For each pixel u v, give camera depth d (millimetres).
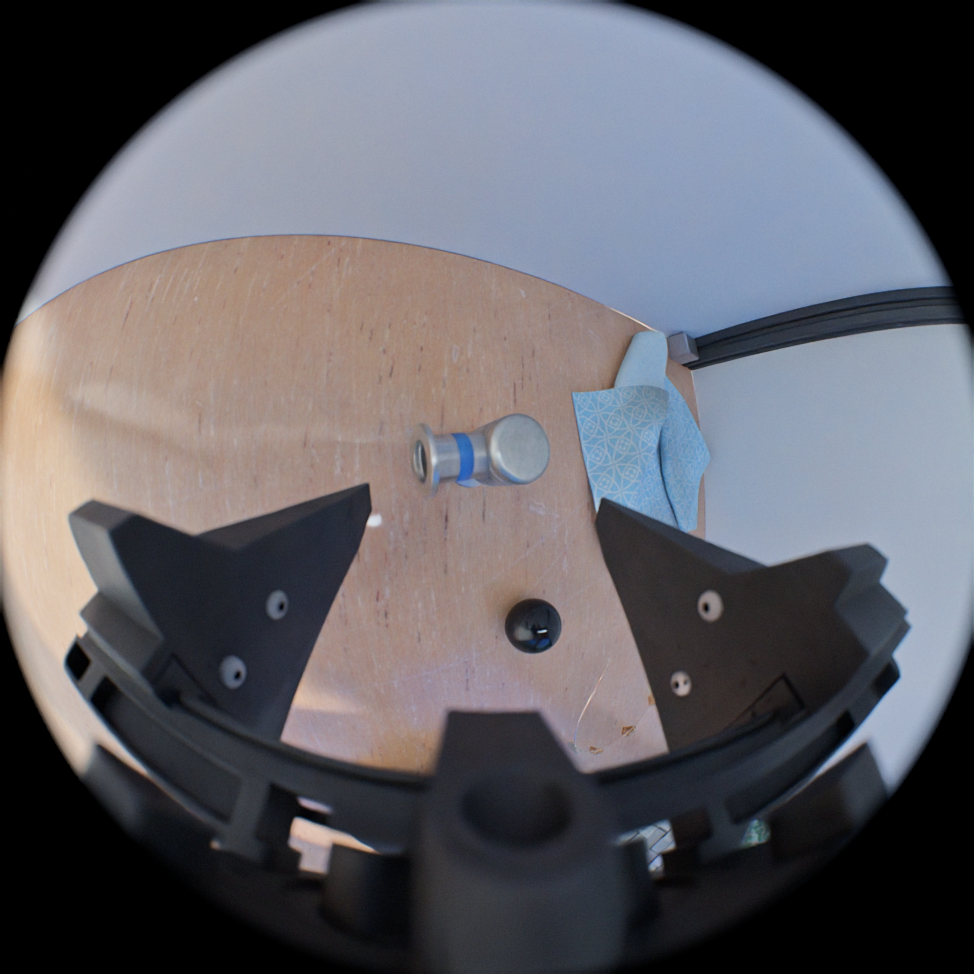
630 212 124
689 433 273
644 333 243
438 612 164
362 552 145
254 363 117
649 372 237
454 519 170
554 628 162
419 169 95
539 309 204
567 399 213
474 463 122
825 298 133
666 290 205
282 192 83
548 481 203
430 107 57
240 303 109
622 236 148
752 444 268
